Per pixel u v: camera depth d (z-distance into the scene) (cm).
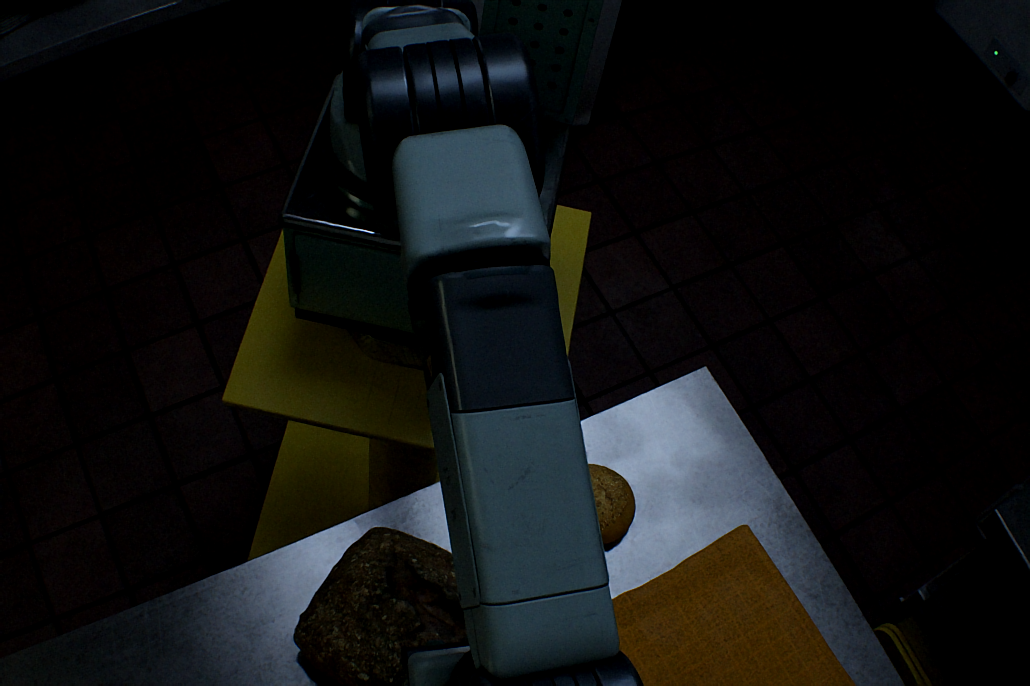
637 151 235.9
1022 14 247.2
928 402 212.0
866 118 253.7
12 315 194.3
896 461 203.6
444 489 50.1
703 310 215.9
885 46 271.3
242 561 176.7
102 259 203.7
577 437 48.1
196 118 225.3
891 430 207.2
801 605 90.4
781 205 233.8
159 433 186.5
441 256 48.8
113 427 185.8
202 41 235.8
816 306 220.5
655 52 254.2
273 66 236.3
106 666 81.1
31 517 174.3
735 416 101.5
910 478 202.0
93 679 80.3
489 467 46.5
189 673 82.1
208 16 229.3
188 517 179.6
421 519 92.1
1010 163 255.1
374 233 98.9
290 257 103.1
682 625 88.5
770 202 233.7
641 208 227.5
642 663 86.4
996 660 105.6
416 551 83.3
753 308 217.9
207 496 181.8
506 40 55.2
